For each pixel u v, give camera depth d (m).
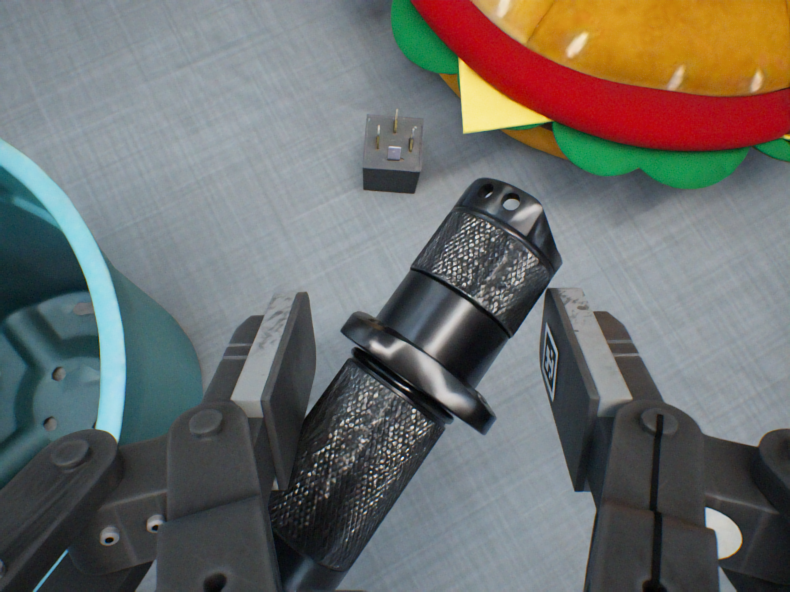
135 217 0.321
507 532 0.295
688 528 0.066
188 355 0.278
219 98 0.338
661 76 0.250
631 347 0.110
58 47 0.340
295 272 0.319
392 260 0.322
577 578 0.292
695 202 0.338
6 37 0.340
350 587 0.287
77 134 0.330
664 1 0.242
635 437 0.084
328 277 0.319
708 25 0.242
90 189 0.323
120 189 0.324
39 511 0.078
